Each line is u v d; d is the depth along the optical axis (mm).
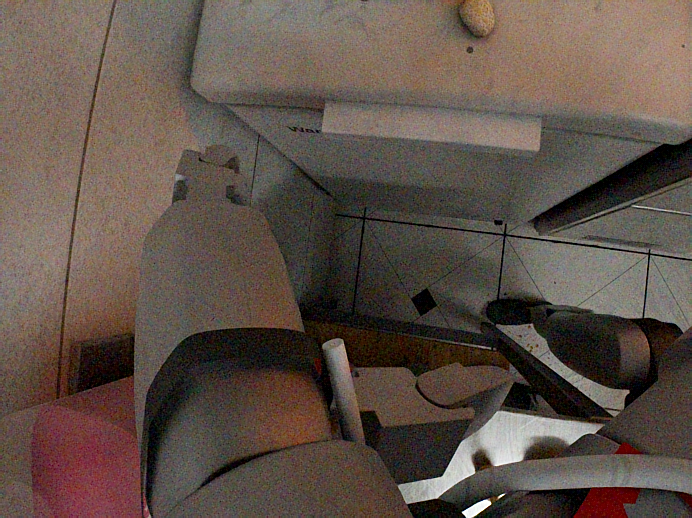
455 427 119
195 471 70
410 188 862
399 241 1254
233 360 82
